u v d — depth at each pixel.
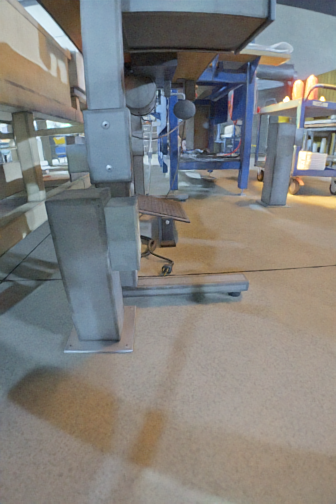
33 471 0.240
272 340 0.448
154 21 0.408
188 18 0.396
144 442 0.285
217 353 0.428
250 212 1.275
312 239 0.913
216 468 0.250
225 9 0.358
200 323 0.505
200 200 1.545
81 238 0.358
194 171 3.063
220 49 0.555
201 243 0.901
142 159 1.396
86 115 0.392
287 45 1.133
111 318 0.428
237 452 0.266
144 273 0.707
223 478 0.238
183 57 0.826
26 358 0.415
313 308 0.527
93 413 0.323
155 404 0.339
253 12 0.360
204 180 2.323
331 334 0.446
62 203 0.333
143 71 0.792
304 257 0.770
